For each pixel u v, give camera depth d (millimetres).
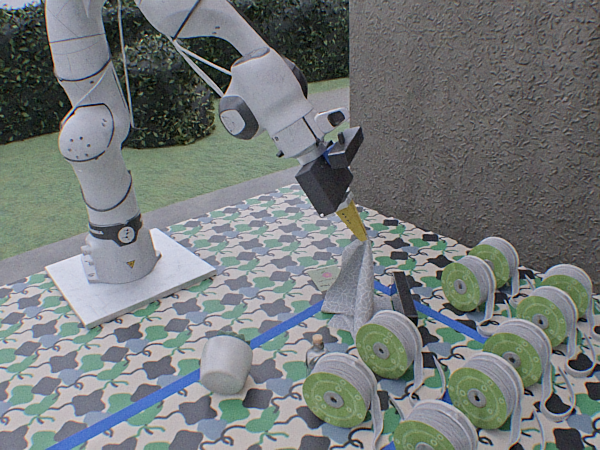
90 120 858
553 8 1033
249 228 1318
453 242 1203
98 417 707
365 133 1637
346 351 843
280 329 907
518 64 1150
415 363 760
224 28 829
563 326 772
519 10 1099
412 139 1491
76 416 708
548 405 695
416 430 578
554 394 714
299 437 672
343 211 830
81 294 1005
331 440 665
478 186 1360
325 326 911
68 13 812
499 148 1270
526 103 1168
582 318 888
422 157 1484
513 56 1153
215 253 1192
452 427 560
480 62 1230
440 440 554
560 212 1187
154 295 999
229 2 821
